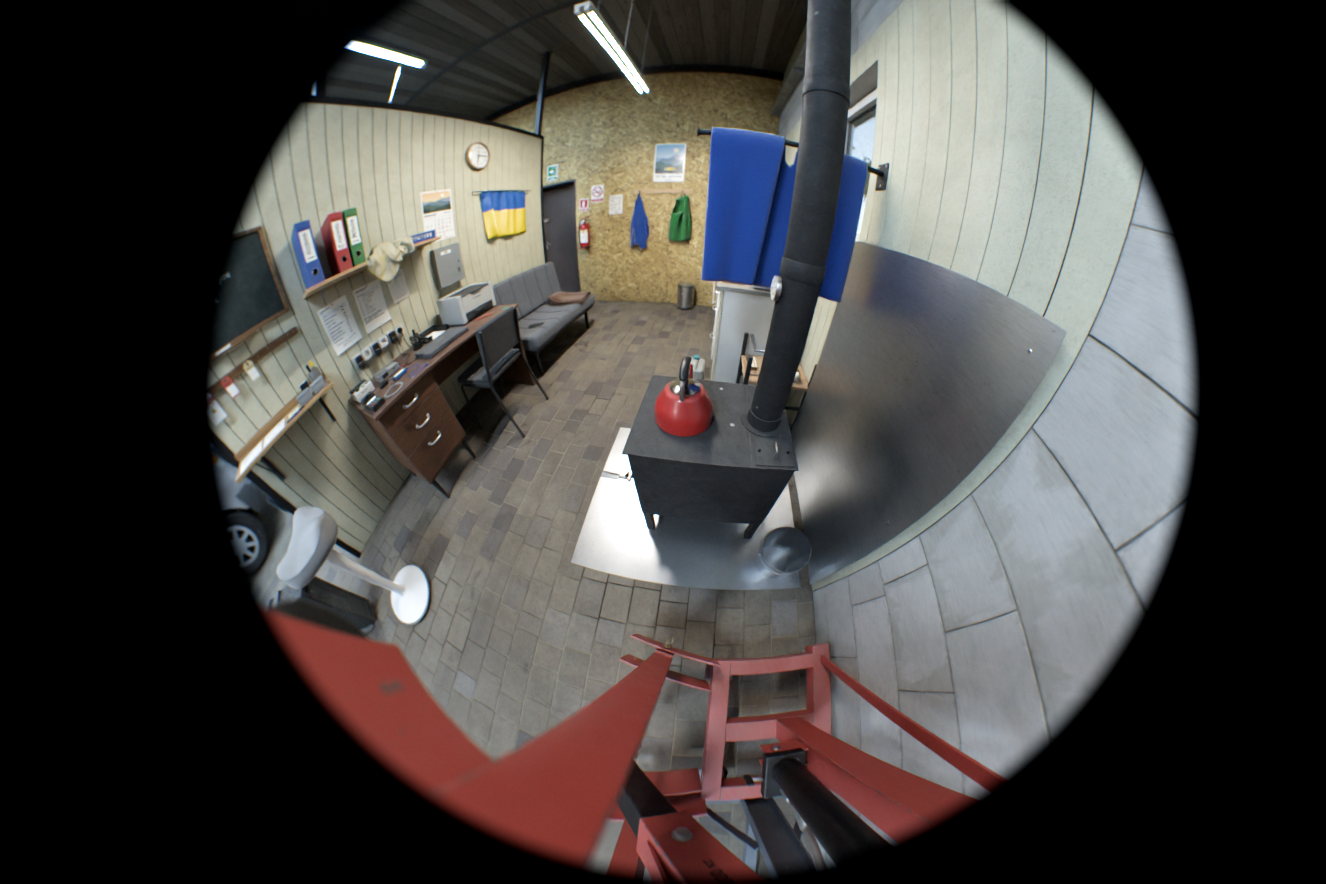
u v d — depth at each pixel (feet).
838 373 3.309
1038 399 0.576
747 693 1.614
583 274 11.413
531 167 5.201
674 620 2.509
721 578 3.081
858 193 2.040
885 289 2.176
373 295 1.854
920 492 1.467
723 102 5.945
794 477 4.674
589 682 1.534
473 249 4.441
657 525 3.728
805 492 3.867
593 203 9.131
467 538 2.682
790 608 2.658
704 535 3.656
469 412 5.080
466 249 4.189
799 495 4.091
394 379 2.161
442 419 3.048
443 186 2.543
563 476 4.217
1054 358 0.457
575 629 2.138
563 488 4.011
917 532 1.435
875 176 2.014
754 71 4.586
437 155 1.869
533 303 7.154
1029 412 0.638
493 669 1.176
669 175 8.373
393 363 2.398
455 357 4.532
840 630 1.841
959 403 1.210
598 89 5.209
